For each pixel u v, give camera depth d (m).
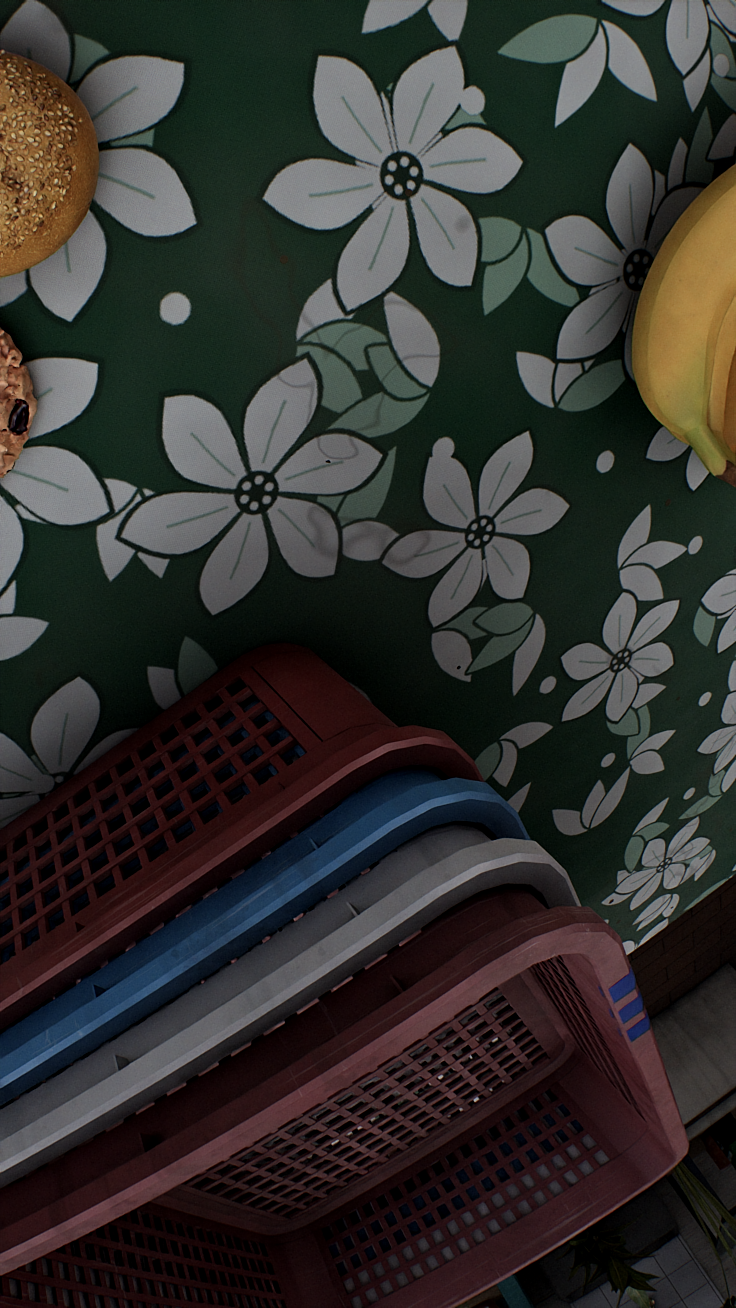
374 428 0.358
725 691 0.568
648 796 0.603
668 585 0.482
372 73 0.272
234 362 0.320
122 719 0.396
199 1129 0.240
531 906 0.262
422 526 0.396
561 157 0.313
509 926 0.238
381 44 0.266
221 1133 0.236
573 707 0.511
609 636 0.488
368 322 0.330
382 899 0.261
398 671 0.442
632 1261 4.714
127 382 0.310
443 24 0.267
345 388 0.343
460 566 0.417
